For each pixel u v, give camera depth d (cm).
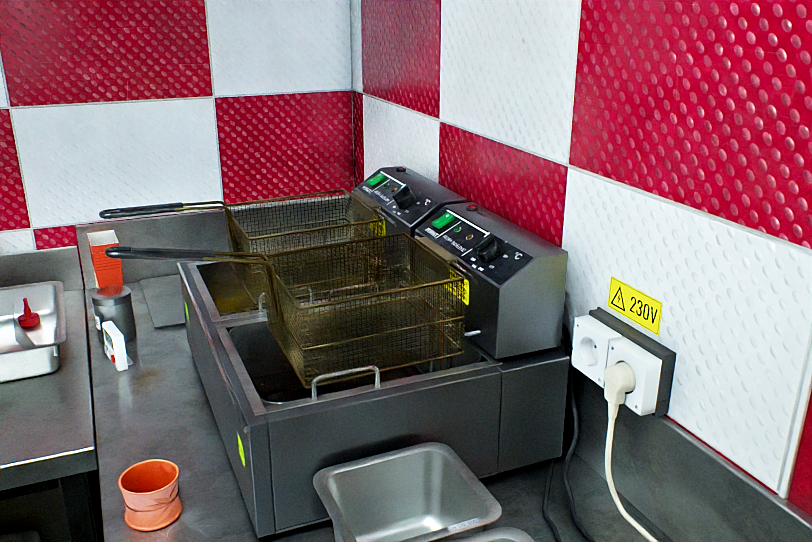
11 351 124.2
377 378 91.5
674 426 88.4
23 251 160.2
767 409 75.9
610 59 90.6
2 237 157.7
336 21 170.2
